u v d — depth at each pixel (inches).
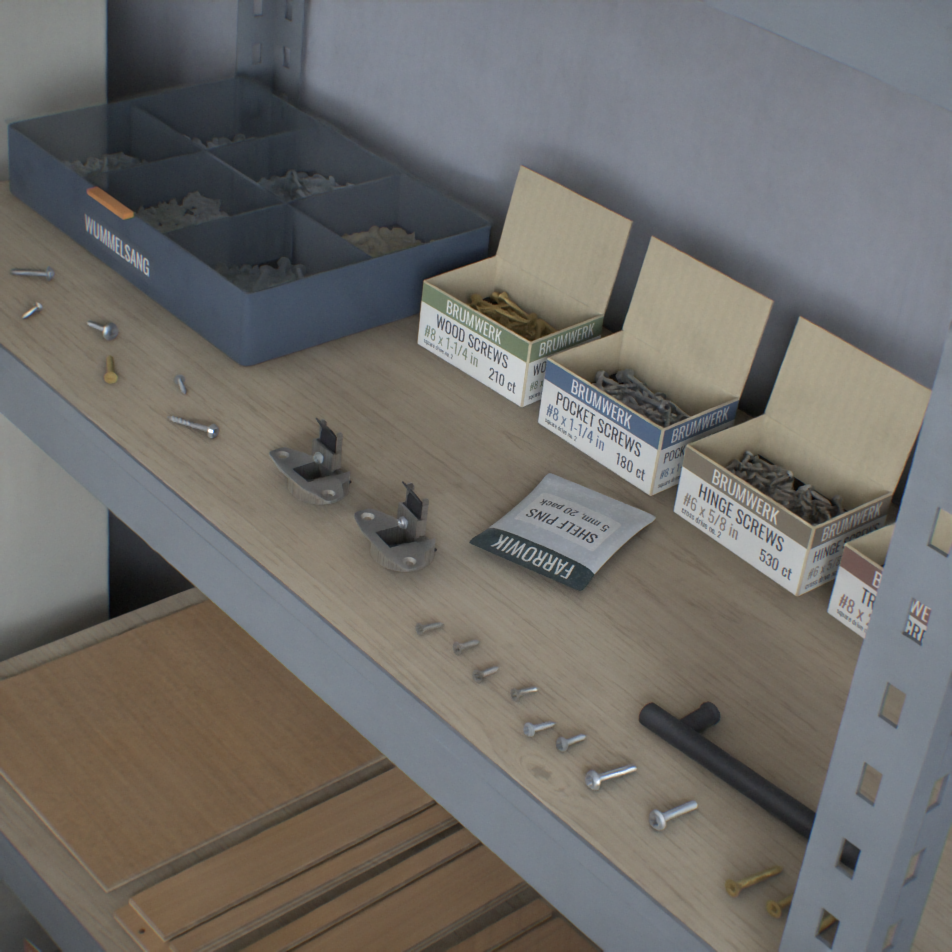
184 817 56.66
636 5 45.96
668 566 40.78
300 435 43.69
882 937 28.76
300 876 54.77
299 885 54.47
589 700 36.71
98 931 52.91
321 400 45.09
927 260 41.60
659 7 45.41
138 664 62.38
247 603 40.11
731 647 38.60
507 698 36.51
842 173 42.68
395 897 54.46
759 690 37.51
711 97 45.00
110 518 76.26
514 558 40.00
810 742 36.33
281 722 60.70
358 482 42.29
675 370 44.84
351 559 39.81
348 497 41.75
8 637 66.70
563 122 49.15
